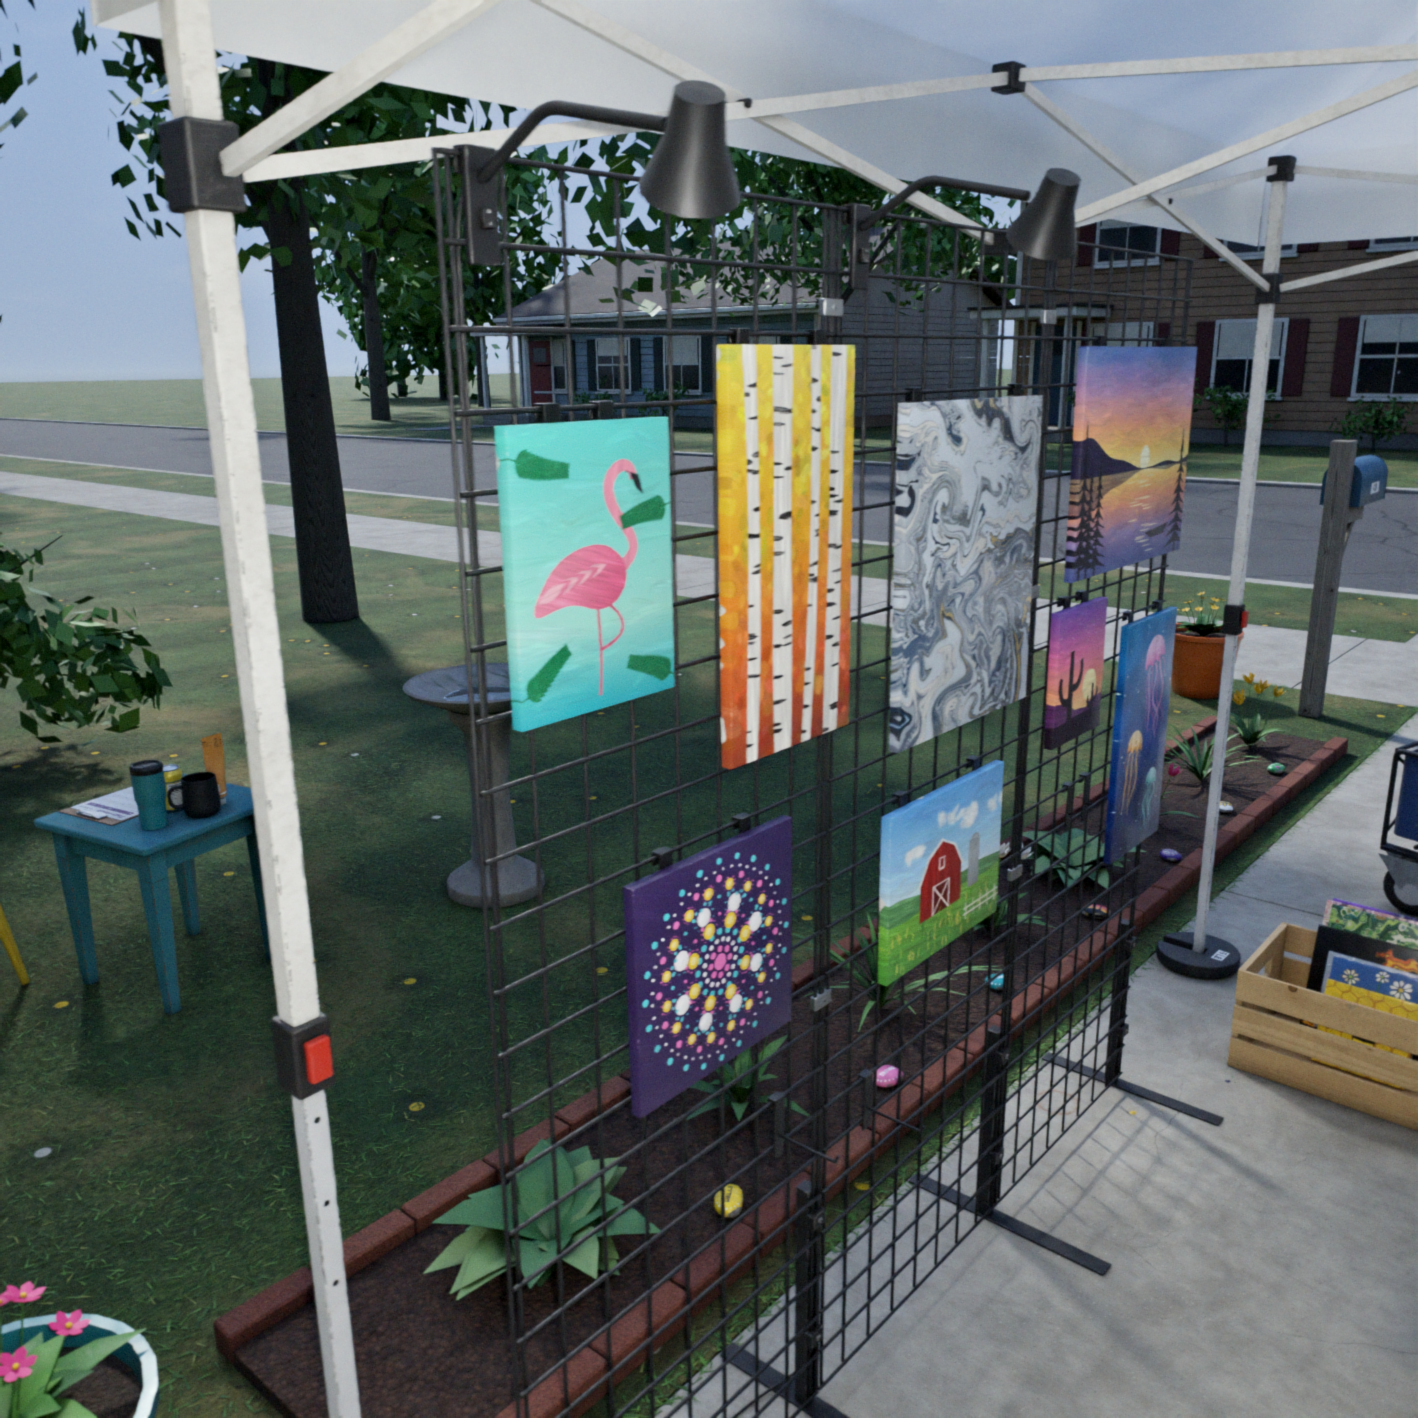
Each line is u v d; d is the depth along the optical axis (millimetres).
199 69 987
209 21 986
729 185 956
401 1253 2342
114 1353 1776
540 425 1198
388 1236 2346
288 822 1165
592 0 1356
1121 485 2274
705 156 932
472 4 774
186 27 974
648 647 1367
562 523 1240
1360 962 2964
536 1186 2414
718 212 957
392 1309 2203
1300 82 2439
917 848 1917
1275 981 2870
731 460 1422
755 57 1565
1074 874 3882
